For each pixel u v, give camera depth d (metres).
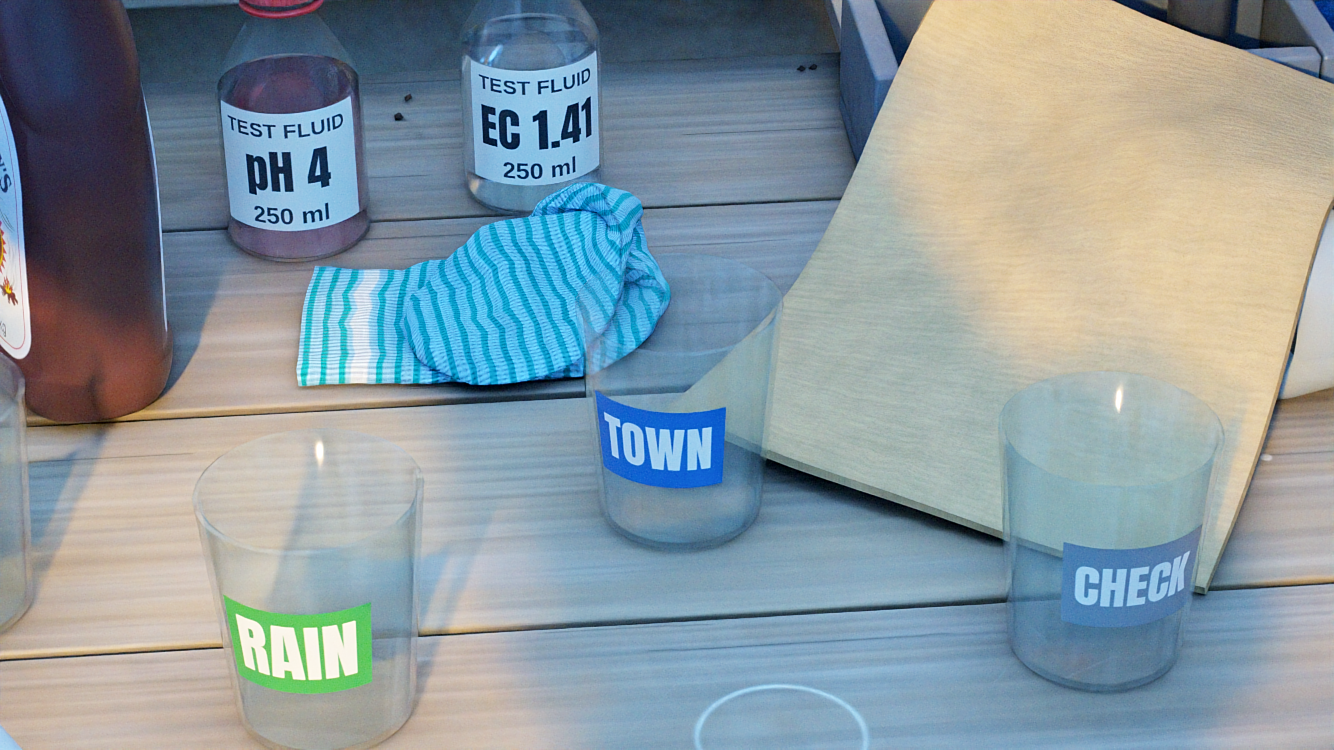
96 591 1.027
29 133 1.051
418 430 1.115
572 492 1.078
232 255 1.233
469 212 1.266
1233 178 1.104
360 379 1.140
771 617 1.009
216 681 0.981
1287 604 1.012
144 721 0.963
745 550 1.045
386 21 1.424
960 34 1.230
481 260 1.174
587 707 0.967
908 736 0.952
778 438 1.079
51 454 1.103
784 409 1.097
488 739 0.953
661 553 1.044
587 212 1.189
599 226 1.181
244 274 1.219
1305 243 1.075
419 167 1.302
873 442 1.077
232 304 1.198
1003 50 1.227
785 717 0.961
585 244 1.178
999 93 1.214
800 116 1.341
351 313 1.174
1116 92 1.194
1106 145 1.156
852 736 0.953
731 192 1.278
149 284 1.088
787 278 1.211
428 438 1.110
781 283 1.208
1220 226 1.092
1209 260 1.086
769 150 1.312
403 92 1.367
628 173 1.295
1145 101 1.179
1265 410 1.049
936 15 1.229
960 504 1.047
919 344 1.123
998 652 0.990
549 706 0.968
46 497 1.078
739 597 1.020
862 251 1.180
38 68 1.047
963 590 1.022
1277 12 1.300
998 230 1.154
